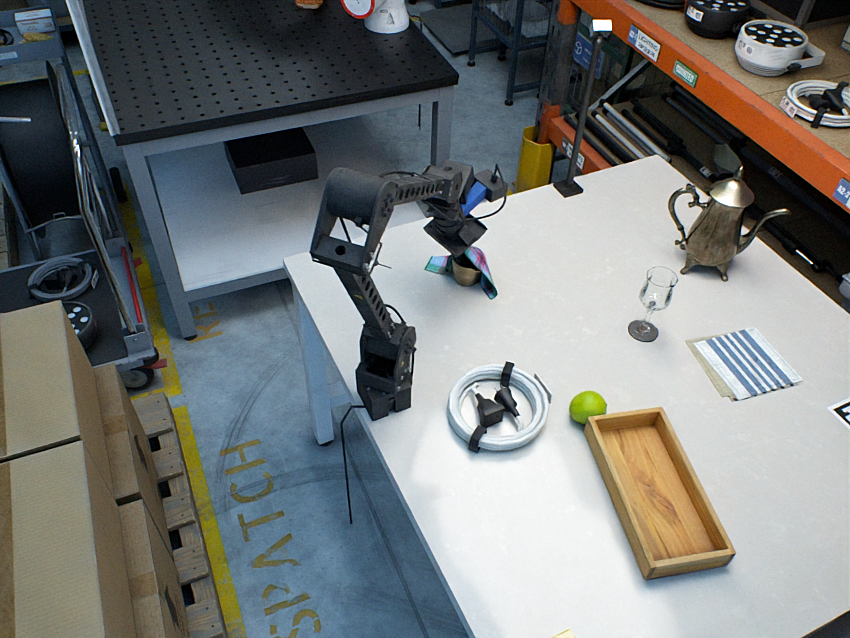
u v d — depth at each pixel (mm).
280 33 2358
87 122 2797
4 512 1289
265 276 2475
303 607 1917
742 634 1171
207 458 2219
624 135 2782
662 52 2164
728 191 1602
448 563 1238
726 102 1988
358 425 2318
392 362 1435
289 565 1994
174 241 2539
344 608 1918
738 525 1303
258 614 1901
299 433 2291
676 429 1442
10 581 1205
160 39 2304
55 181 2447
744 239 1699
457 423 1396
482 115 3613
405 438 1409
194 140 2037
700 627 1176
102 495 1441
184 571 1849
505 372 1477
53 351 1547
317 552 2022
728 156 2684
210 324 2598
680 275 1752
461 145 3426
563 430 1432
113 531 1447
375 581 1971
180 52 2251
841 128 1843
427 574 1988
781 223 2438
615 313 1658
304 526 2075
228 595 1933
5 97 2398
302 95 2098
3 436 1397
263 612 1905
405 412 1451
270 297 2700
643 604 1199
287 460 2222
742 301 1697
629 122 2725
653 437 1415
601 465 1354
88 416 1560
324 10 2483
